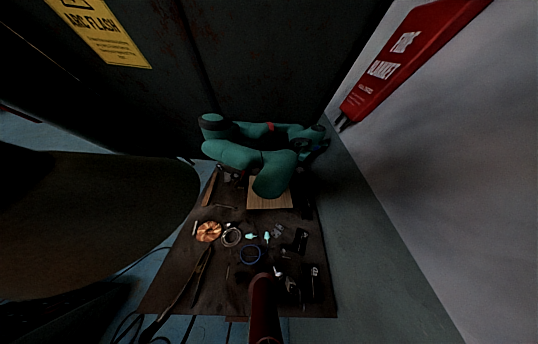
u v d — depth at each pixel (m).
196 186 0.214
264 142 1.080
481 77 0.179
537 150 0.135
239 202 0.592
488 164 0.163
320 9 0.376
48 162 0.105
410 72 0.265
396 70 0.275
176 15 0.397
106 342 0.688
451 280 0.180
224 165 0.753
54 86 0.529
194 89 0.648
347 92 0.509
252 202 0.590
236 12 0.391
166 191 0.168
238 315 0.350
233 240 0.478
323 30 0.417
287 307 0.369
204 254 0.439
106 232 0.120
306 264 0.437
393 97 0.308
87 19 0.426
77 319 0.581
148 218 0.145
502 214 0.149
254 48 0.473
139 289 0.838
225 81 0.599
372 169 0.338
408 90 0.275
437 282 0.193
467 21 0.195
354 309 0.332
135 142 0.838
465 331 0.162
